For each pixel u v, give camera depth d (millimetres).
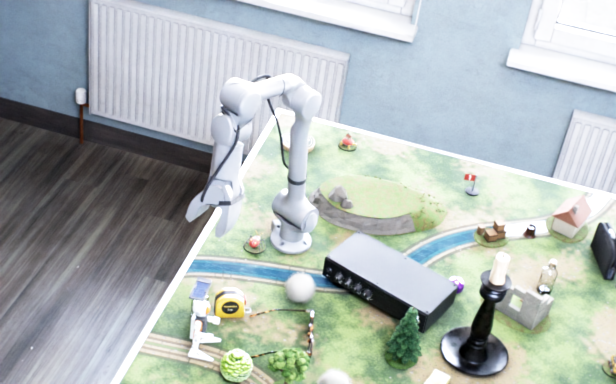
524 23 3681
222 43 4009
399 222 2791
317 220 2799
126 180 4327
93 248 3960
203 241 2670
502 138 3959
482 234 2826
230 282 2559
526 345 2505
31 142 4462
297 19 3922
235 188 2298
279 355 2223
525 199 2995
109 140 4495
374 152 3096
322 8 3817
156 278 3867
